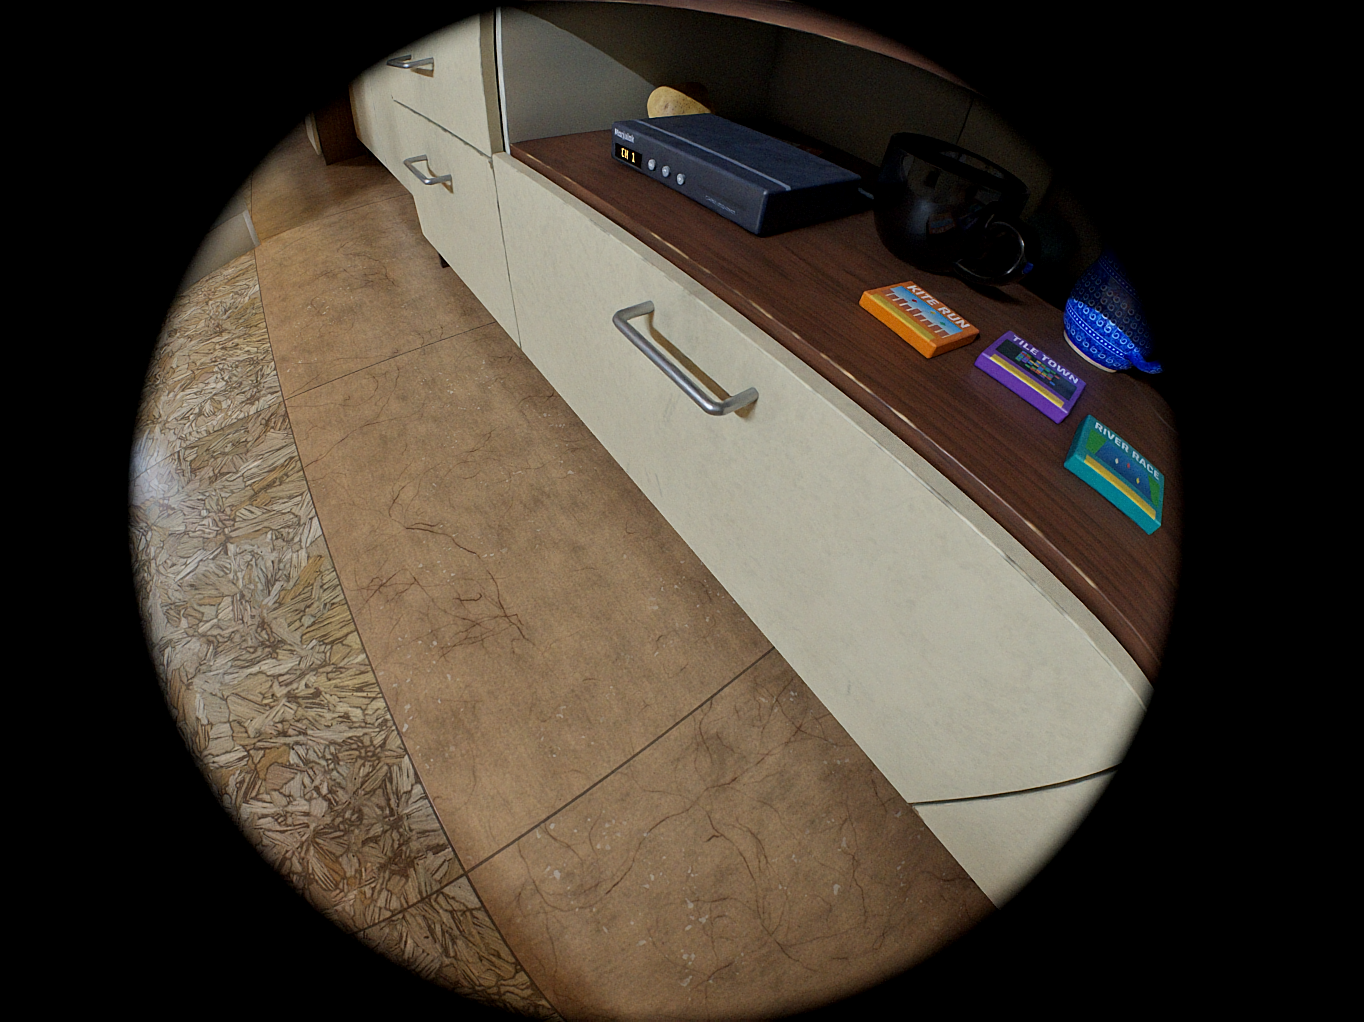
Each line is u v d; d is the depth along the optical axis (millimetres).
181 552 561
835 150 577
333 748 456
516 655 537
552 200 431
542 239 488
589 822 445
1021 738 260
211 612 521
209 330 845
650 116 516
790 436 319
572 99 487
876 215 367
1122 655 195
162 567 543
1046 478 245
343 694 490
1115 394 308
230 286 945
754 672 549
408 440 709
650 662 546
